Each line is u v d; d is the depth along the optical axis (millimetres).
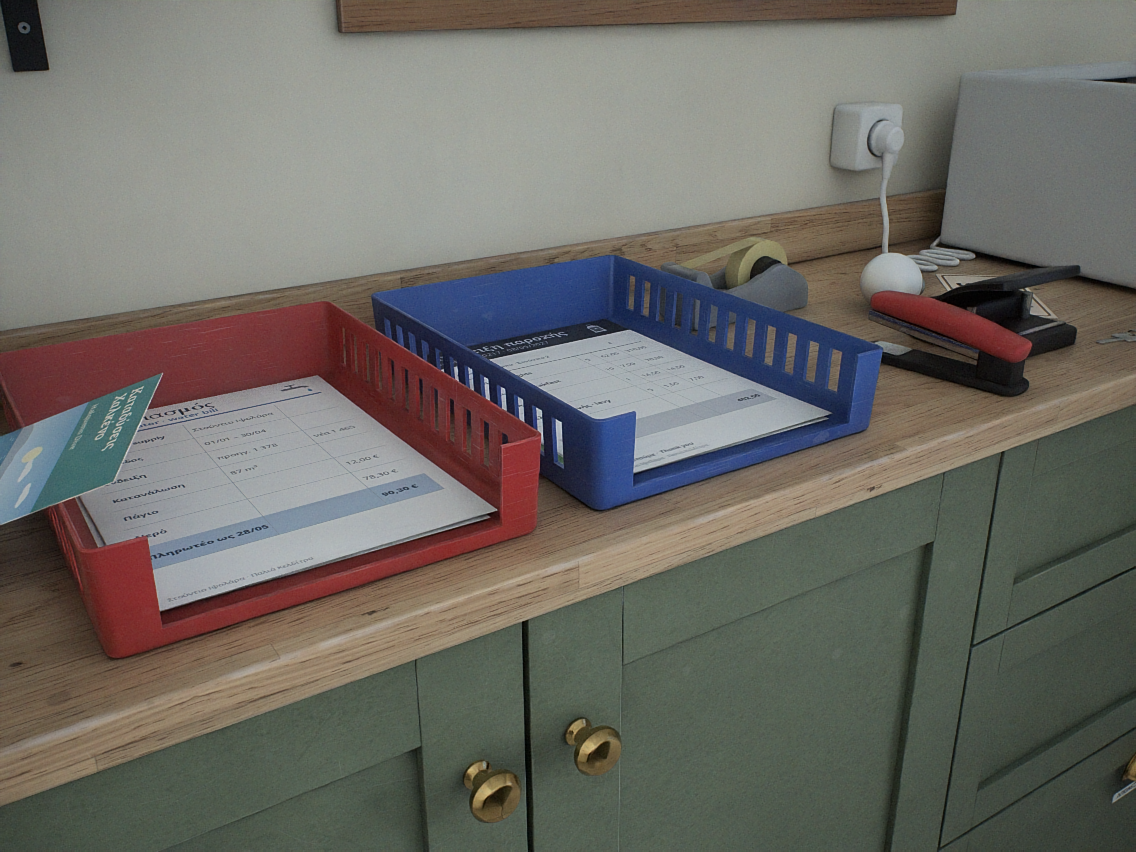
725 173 1193
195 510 670
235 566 604
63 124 818
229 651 540
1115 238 1140
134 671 525
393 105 957
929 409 841
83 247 854
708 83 1141
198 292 915
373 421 804
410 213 999
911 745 940
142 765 534
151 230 878
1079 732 1121
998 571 928
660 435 776
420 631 577
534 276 998
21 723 488
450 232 1028
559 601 626
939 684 933
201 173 885
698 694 768
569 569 623
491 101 1008
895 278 1045
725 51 1140
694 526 670
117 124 839
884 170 1246
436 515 661
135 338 817
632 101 1095
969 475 856
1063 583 999
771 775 851
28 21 779
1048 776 1114
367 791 628
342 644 552
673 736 768
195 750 548
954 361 921
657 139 1127
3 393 719
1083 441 937
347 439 773
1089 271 1173
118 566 513
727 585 736
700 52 1122
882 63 1271
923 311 899
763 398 845
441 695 626
